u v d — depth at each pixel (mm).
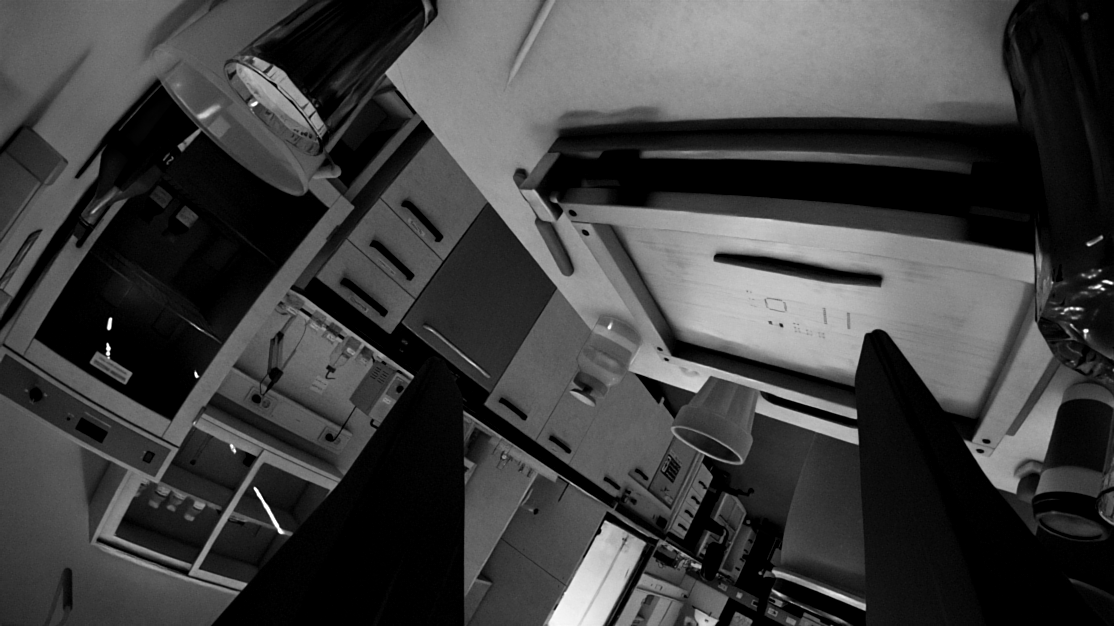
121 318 1504
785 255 305
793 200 258
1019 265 182
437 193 1751
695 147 292
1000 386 257
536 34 292
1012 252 180
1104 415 236
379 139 2000
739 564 6467
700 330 467
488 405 2166
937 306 261
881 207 227
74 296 1355
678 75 273
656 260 400
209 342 1448
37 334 1054
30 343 883
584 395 629
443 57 368
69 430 982
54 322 1247
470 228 1897
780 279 330
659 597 5855
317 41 254
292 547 59
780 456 3298
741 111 271
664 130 319
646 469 3624
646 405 3266
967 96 182
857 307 307
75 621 1547
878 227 222
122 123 666
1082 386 259
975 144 193
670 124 311
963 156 193
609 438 2998
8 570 1334
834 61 212
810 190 268
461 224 1860
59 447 1506
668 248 375
